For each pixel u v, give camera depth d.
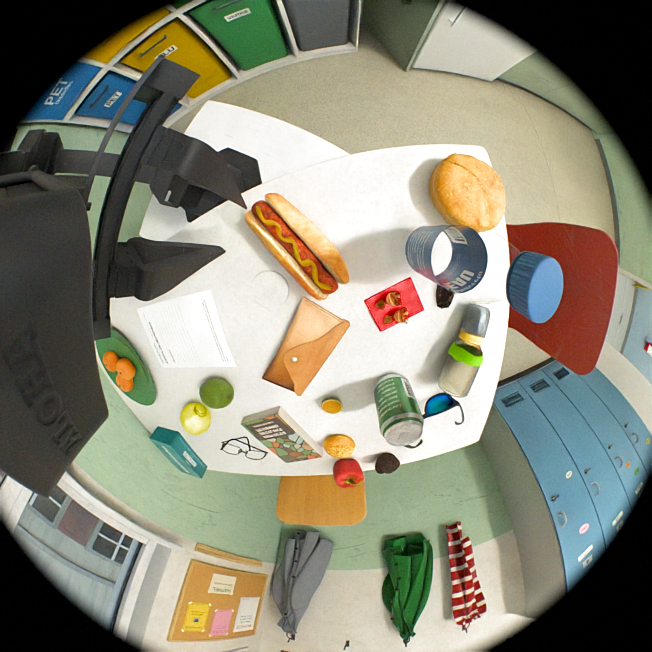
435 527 0.816
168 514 0.491
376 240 0.251
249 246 0.270
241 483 0.995
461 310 0.278
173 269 0.102
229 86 0.496
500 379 1.178
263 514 1.035
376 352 0.327
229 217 0.252
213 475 0.832
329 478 0.793
